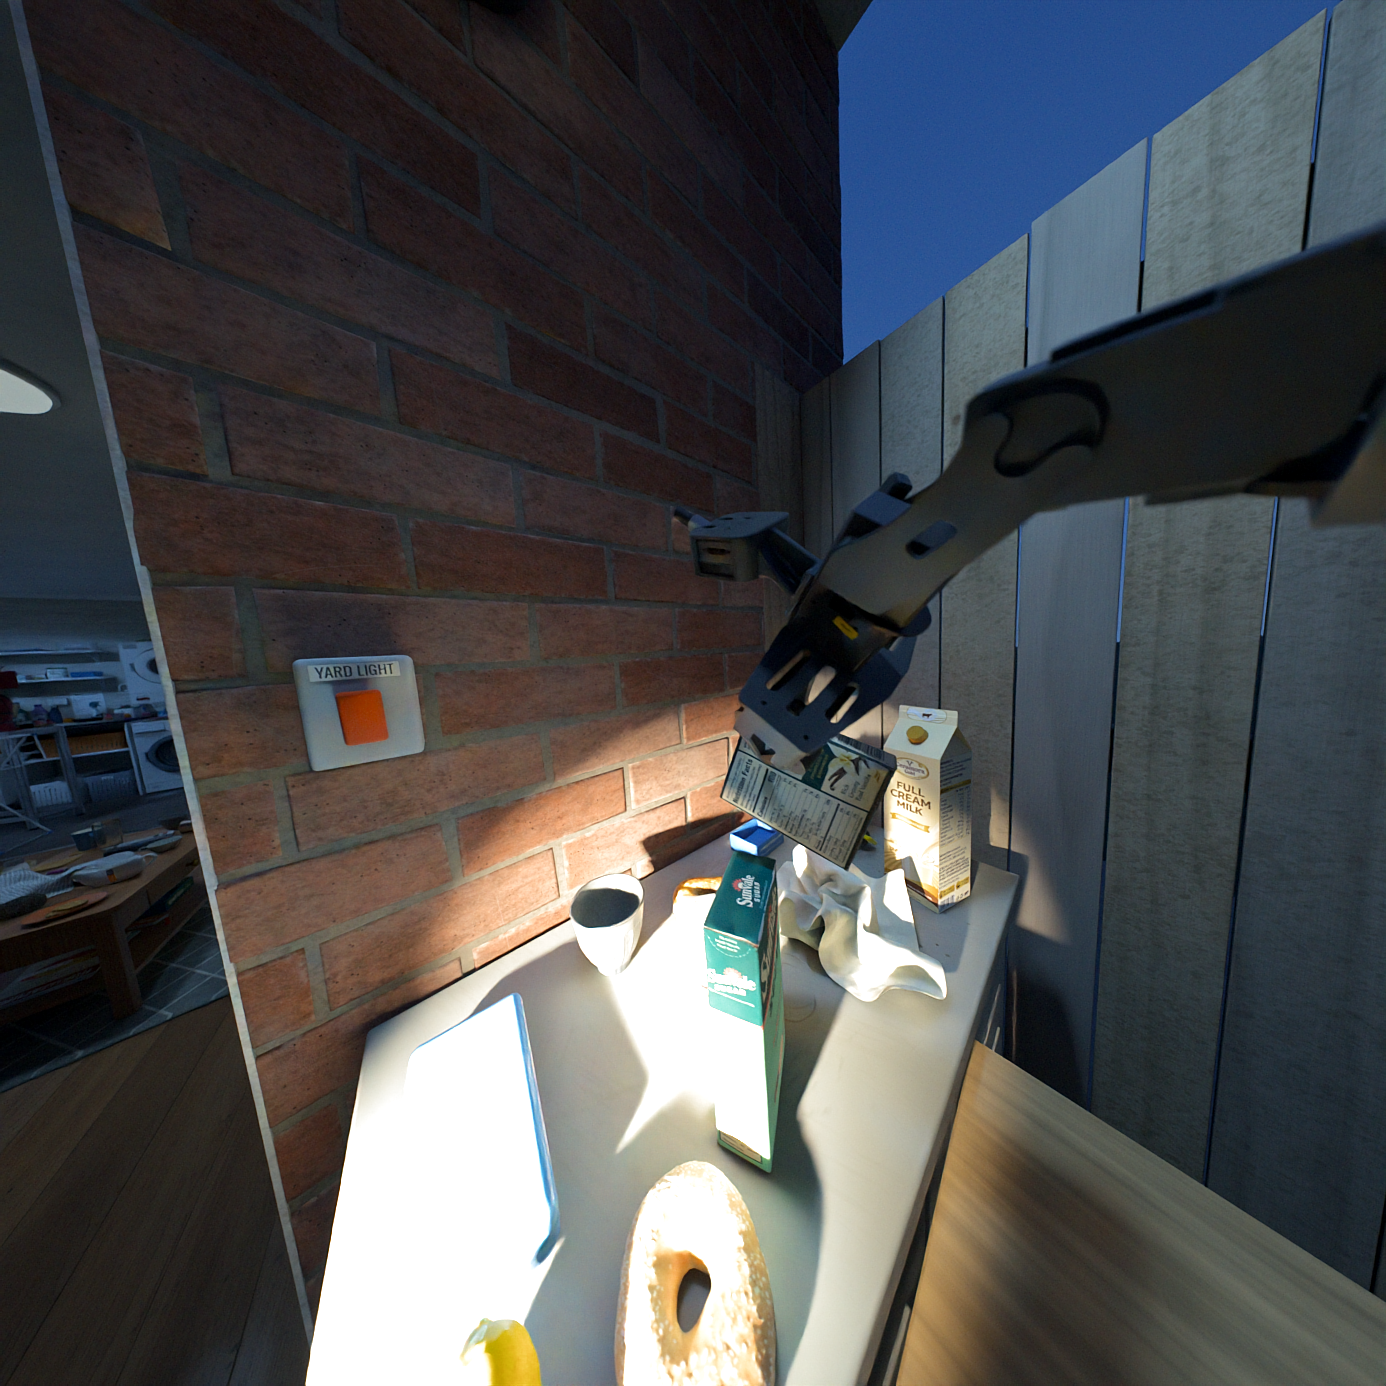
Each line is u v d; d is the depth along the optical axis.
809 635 0.180
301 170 0.296
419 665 0.362
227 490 0.277
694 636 0.599
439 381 0.361
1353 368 0.059
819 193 0.791
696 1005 0.326
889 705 0.694
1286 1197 0.404
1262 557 0.372
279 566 0.296
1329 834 0.360
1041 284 0.474
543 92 0.414
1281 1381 0.171
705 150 0.575
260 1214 0.735
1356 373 0.059
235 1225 0.723
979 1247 0.214
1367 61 0.308
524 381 0.415
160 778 3.858
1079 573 0.477
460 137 0.367
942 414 0.579
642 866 0.549
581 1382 0.163
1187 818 0.429
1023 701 0.537
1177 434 0.073
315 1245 0.327
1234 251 0.366
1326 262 0.056
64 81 0.230
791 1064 0.281
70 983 1.199
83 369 1.191
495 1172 0.210
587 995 0.351
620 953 0.354
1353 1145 0.369
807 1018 0.315
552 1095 0.272
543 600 0.439
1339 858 0.357
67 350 1.122
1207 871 0.422
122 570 3.158
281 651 0.298
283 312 0.292
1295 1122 0.394
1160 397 0.072
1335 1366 0.173
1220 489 0.073
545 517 0.435
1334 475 0.063
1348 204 0.320
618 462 0.496
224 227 0.272
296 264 0.296
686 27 0.541
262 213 0.284
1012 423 0.086
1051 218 0.461
